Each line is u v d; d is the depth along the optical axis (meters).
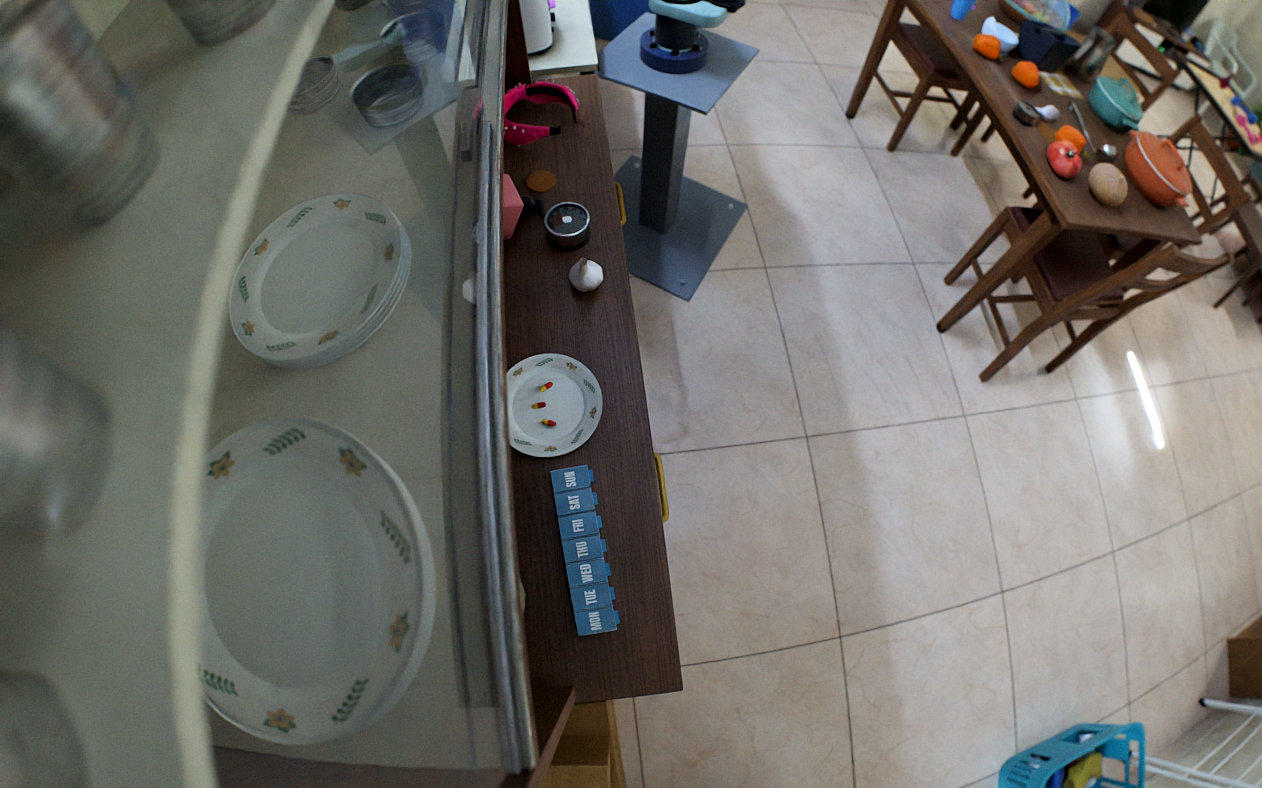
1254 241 1.436
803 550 1.466
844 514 1.497
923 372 1.639
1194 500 1.461
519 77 0.920
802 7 2.341
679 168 1.537
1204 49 2.046
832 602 1.417
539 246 0.817
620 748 1.297
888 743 1.274
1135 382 1.632
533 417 0.724
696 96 1.096
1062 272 1.233
